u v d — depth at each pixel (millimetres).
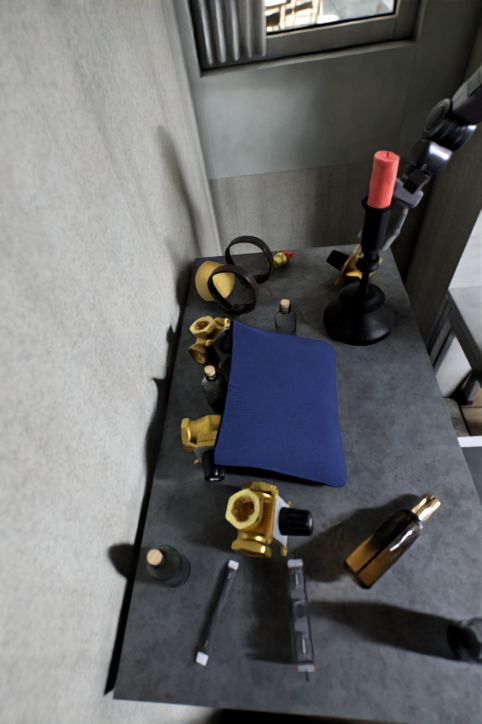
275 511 461
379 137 1101
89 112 456
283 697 399
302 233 1369
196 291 835
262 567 478
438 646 408
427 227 1267
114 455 480
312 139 1114
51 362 359
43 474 340
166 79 794
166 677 423
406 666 401
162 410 672
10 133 318
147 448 593
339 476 514
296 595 433
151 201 665
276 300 782
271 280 824
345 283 752
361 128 1084
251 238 723
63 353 380
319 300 764
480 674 389
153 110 699
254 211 1308
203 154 1163
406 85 997
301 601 429
